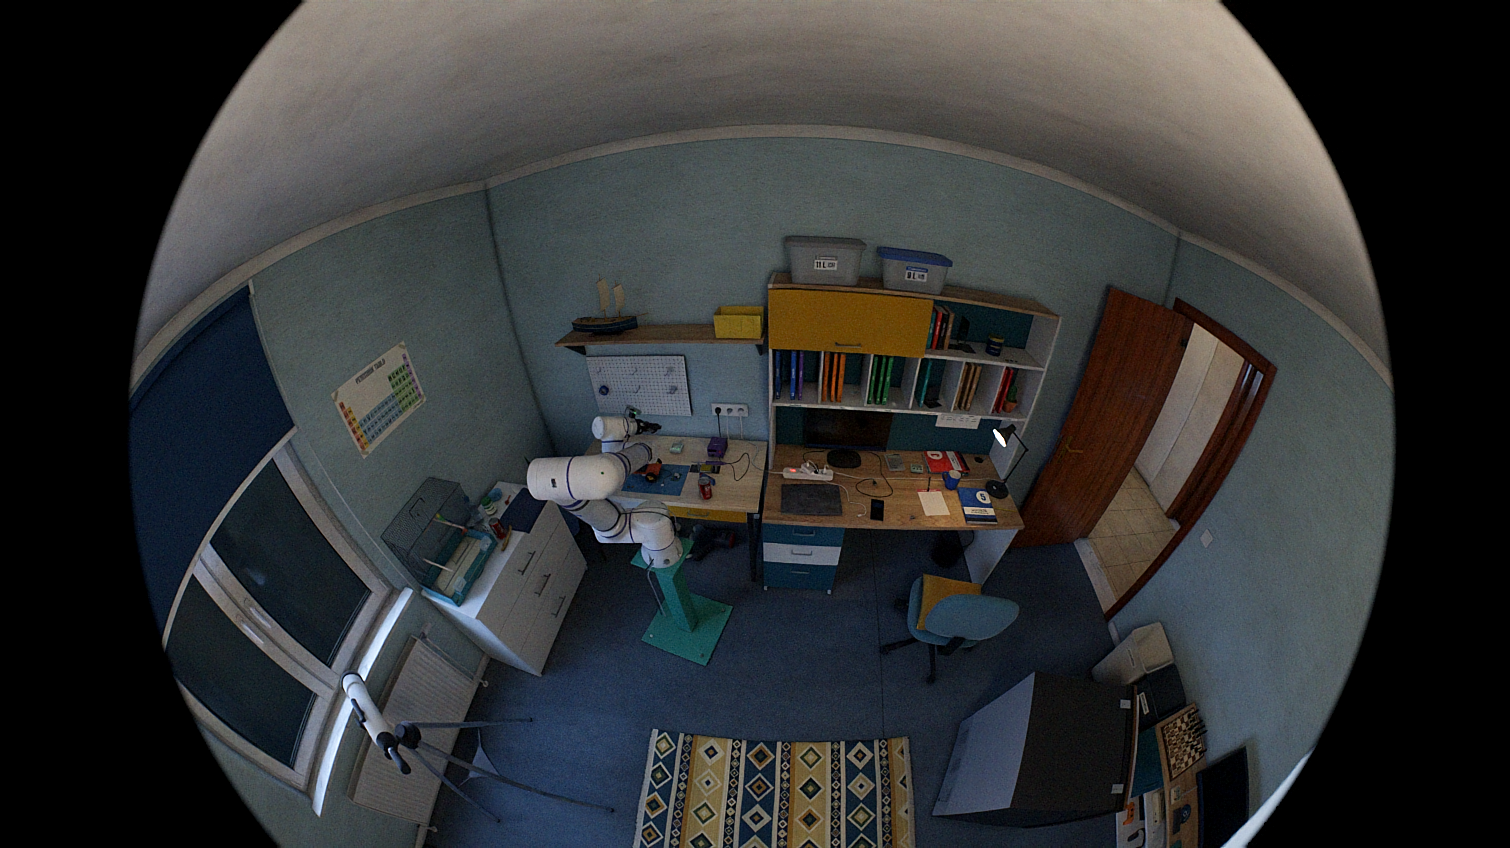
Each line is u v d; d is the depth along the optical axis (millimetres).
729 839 1184
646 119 1112
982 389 2029
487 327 1952
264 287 471
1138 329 1463
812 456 2403
